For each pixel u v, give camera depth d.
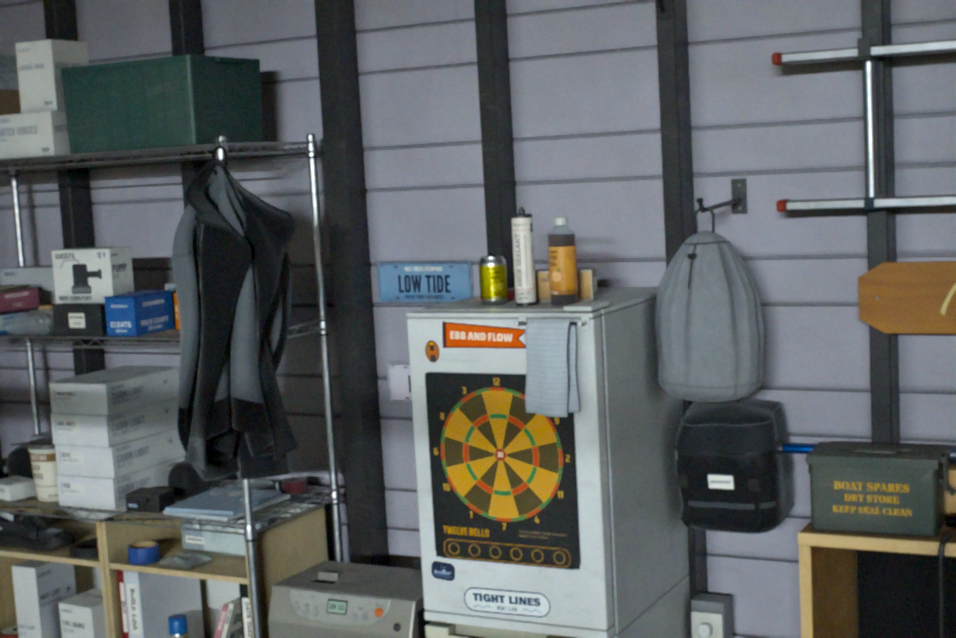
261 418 3.573
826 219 3.518
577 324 3.097
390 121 4.060
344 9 4.018
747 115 3.576
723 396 3.327
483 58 3.787
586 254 3.831
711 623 3.640
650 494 3.439
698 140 3.644
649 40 3.671
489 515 3.297
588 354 3.131
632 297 3.397
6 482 4.257
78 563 4.152
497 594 3.317
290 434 3.665
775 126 3.547
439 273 4.044
